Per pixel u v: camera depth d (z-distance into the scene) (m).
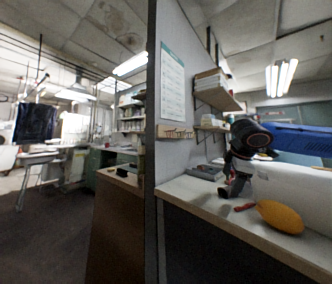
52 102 6.566
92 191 2.647
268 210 0.476
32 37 2.235
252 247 0.450
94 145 2.883
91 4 1.701
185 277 0.567
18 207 2.300
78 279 1.237
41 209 2.213
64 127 3.042
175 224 0.607
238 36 2.161
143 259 0.712
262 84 4.021
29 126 1.569
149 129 0.782
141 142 2.471
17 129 1.553
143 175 0.761
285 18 1.989
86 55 2.690
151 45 0.870
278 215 0.463
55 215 2.040
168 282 0.609
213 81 1.162
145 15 1.792
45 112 1.674
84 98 3.414
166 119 0.869
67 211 2.114
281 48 2.532
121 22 1.903
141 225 0.742
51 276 1.275
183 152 1.001
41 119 1.650
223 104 1.610
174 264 0.598
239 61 2.827
